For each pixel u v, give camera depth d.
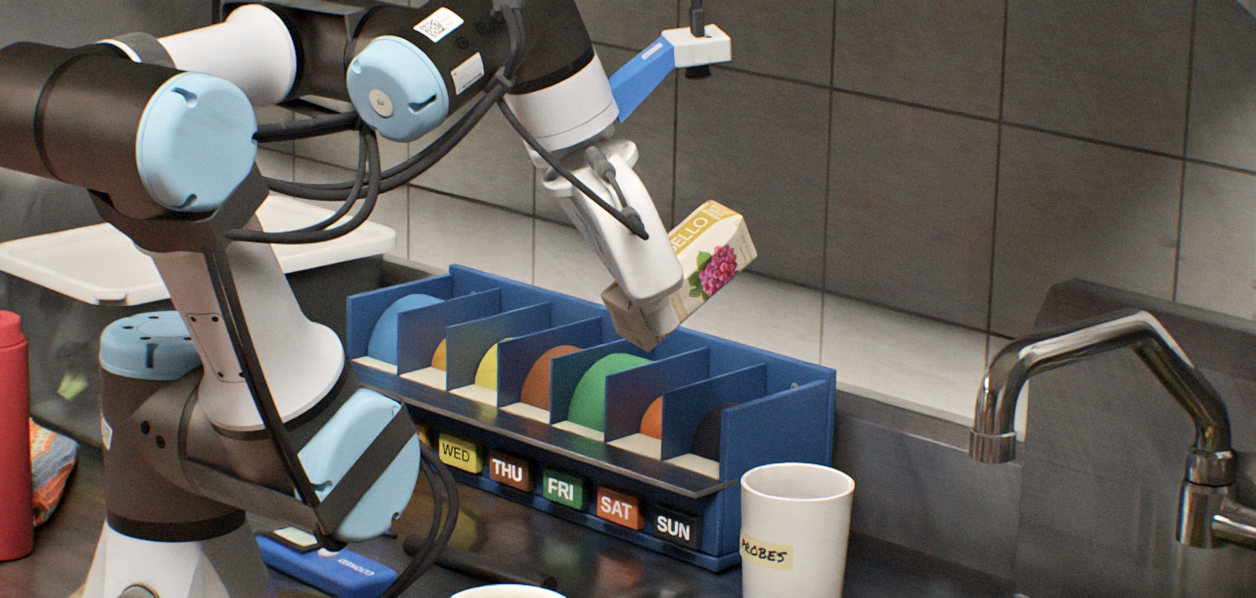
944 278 1.973
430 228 2.348
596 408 2.031
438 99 1.625
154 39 1.605
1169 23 1.801
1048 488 1.874
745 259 1.816
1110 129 1.850
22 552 1.929
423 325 2.161
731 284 2.118
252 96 1.673
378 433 1.620
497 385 2.075
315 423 1.593
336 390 1.600
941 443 1.960
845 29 1.995
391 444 1.630
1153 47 1.813
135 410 1.684
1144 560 1.828
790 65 2.038
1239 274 1.798
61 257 2.212
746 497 1.818
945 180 1.956
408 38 1.627
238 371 1.575
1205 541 1.707
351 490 1.607
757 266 2.096
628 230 1.671
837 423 2.024
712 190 2.114
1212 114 1.791
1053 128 1.883
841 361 2.055
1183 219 1.822
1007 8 1.891
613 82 1.743
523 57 1.693
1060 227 1.894
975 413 1.519
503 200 2.279
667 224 2.154
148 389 1.678
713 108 2.099
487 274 2.227
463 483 2.113
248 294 1.547
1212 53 1.782
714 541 1.936
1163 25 1.805
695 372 2.061
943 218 1.964
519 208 2.267
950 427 1.962
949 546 1.971
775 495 1.865
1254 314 1.795
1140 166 1.838
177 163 1.462
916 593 1.913
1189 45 1.793
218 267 1.497
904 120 1.972
